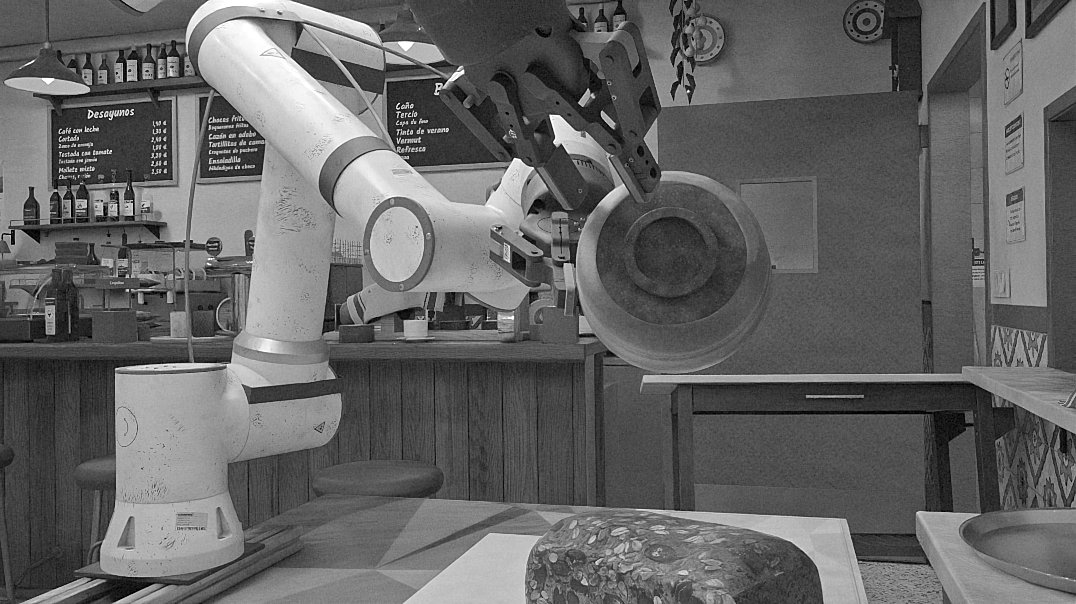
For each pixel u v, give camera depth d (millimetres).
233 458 1048
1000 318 2772
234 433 1022
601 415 2960
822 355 4143
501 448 2904
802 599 716
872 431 4085
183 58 5886
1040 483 2358
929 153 4030
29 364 3388
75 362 3334
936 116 4011
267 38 929
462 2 445
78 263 3612
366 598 979
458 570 1074
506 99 504
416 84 5448
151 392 963
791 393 2480
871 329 4087
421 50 3243
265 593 1001
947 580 1049
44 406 3370
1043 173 2287
